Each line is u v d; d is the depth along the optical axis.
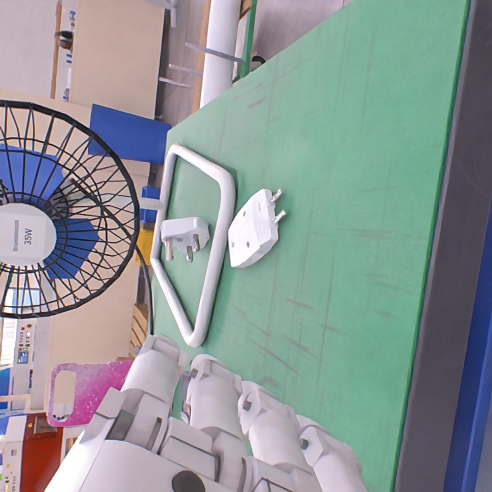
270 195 0.330
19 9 6.838
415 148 0.200
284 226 0.312
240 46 2.546
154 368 0.104
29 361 6.291
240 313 0.374
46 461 6.641
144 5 4.303
